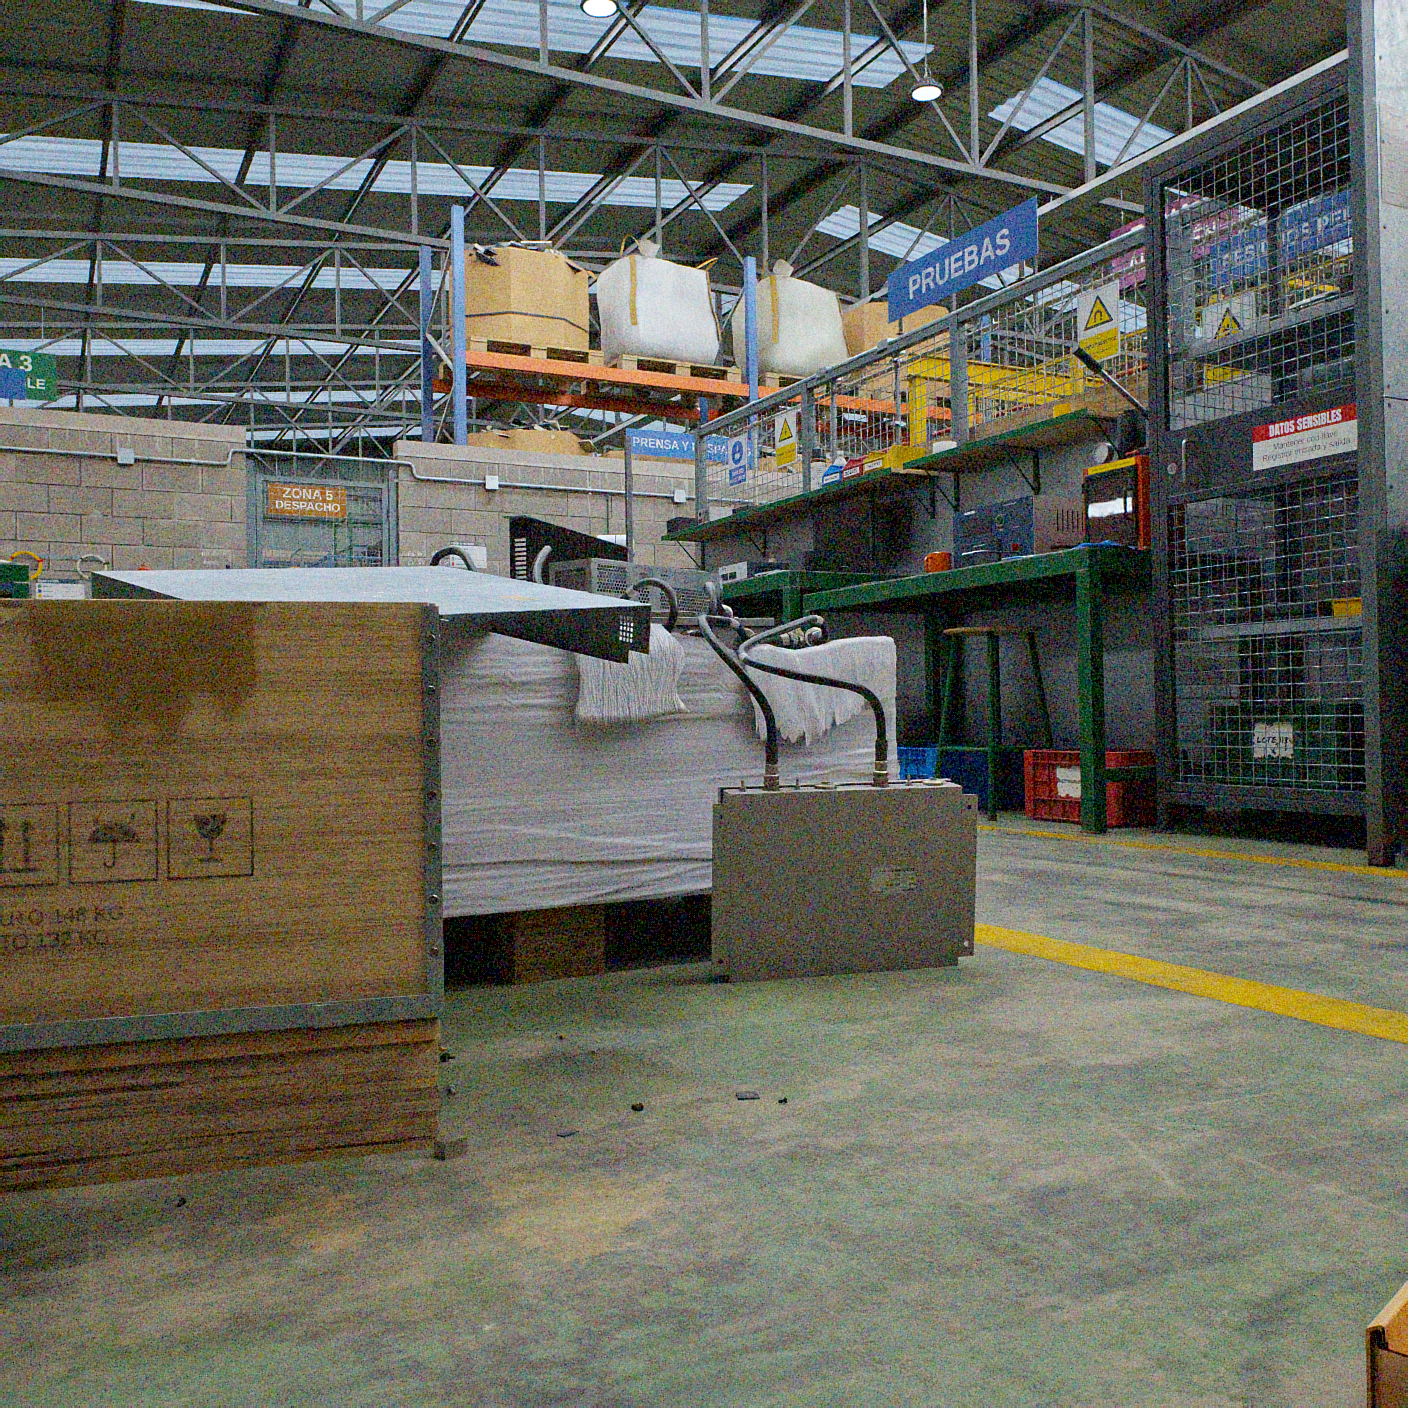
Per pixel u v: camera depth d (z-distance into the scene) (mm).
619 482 10869
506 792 1649
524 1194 941
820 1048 1334
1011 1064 1263
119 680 984
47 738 970
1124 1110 1113
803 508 6031
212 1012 995
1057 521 4114
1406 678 2765
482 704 1634
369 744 1034
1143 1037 1357
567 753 1689
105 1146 978
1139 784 3698
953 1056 1295
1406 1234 845
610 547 2532
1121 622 4366
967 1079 1214
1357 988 1572
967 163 12485
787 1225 877
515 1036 1406
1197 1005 1497
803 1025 1433
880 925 1717
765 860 1664
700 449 7180
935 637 5215
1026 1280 786
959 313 5155
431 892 1043
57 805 970
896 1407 646
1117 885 2507
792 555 6275
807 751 1864
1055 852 3093
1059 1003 1519
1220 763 3487
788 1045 1349
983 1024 1424
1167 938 1930
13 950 960
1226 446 3310
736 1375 679
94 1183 975
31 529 8787
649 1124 1097
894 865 1715
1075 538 4142
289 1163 1014
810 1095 1172
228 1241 865
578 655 1677
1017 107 12769
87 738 977
